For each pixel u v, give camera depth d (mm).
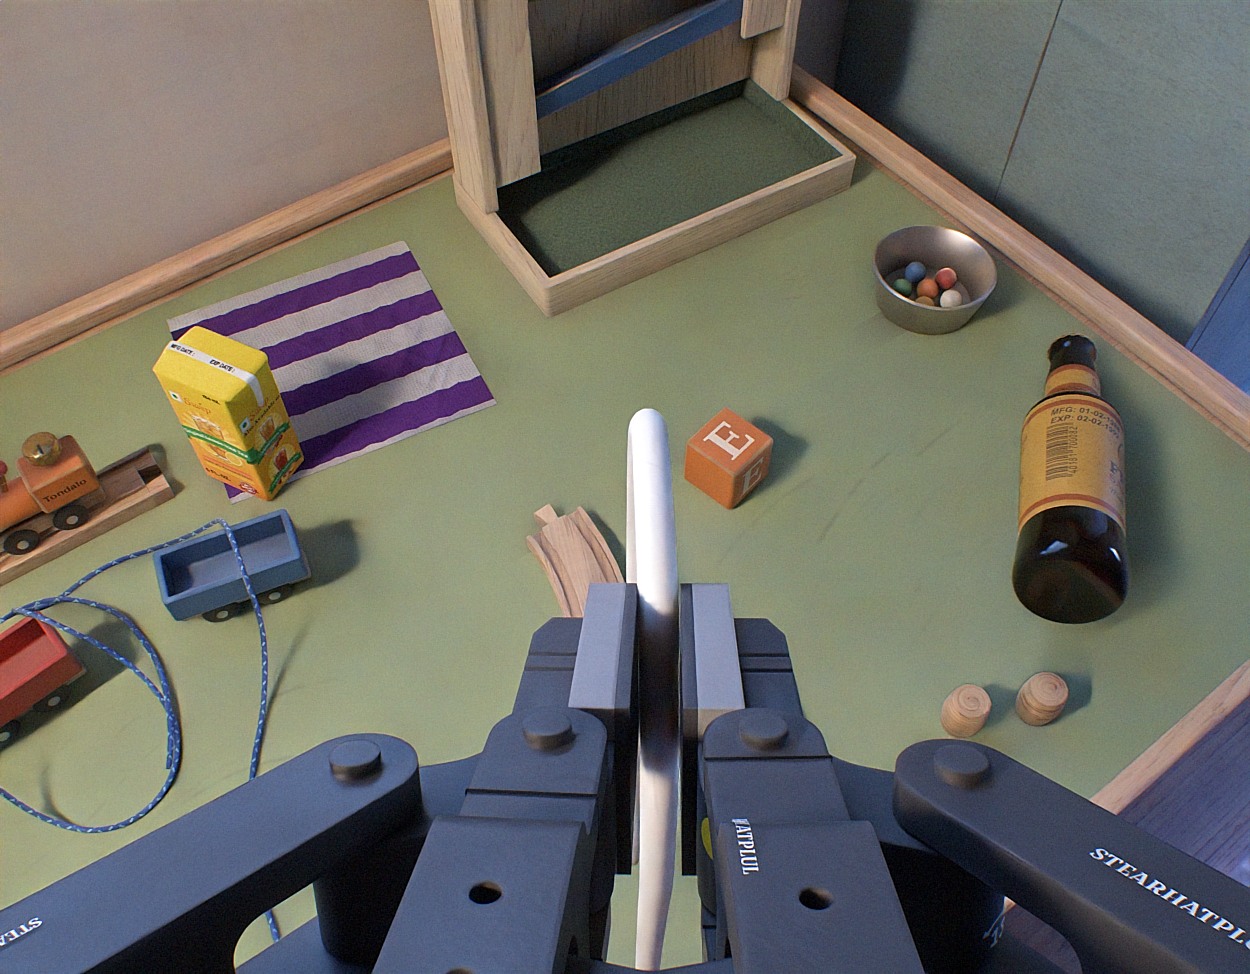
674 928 537
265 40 735
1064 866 87
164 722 603
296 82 771
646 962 219
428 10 794
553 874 80
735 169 864
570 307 783
